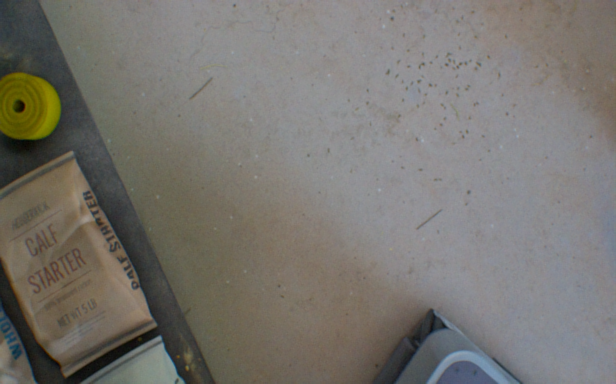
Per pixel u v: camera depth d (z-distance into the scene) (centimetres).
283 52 118.6
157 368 95.0
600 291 120.7
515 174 119.6
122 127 119.3
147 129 119.3
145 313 96.1
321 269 120.6
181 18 118.3
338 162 119.6
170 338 99.0
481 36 118.4
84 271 91.6
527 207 120.0
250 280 120.7
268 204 120.0
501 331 121.1
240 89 118.9
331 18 118.2
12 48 96.8
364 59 118.6
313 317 121.0
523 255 120.4
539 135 119.3
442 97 118.9
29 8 96.5
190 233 120.3
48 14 118.3
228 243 120.4
